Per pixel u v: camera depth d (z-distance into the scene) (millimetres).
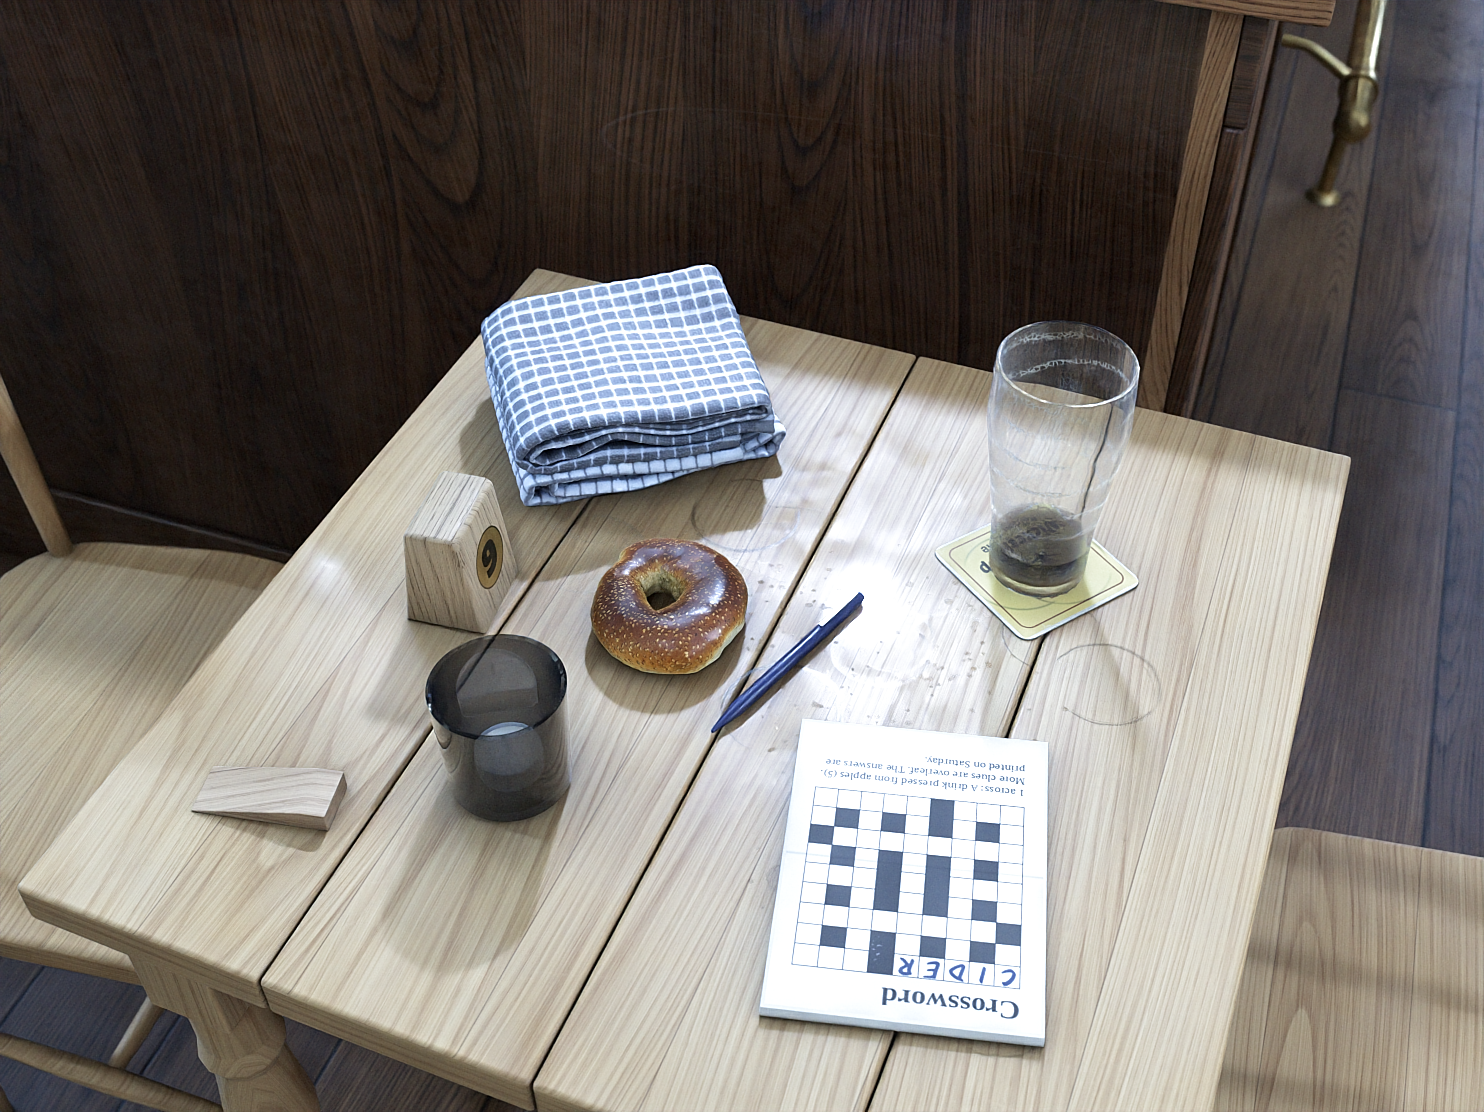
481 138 1450
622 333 1122
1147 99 1218
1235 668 995
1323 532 1079
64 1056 1440
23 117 1621
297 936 865
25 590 1450
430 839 909
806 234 1401
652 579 1028
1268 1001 1153
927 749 943
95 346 1818
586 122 1401
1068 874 890
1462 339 2451
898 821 907
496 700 980
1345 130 2493
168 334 1763
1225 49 1172
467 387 1191
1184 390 1376
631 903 879
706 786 934
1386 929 1194
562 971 849
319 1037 1644
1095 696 980
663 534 1081
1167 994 837
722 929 867
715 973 848
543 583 1050
